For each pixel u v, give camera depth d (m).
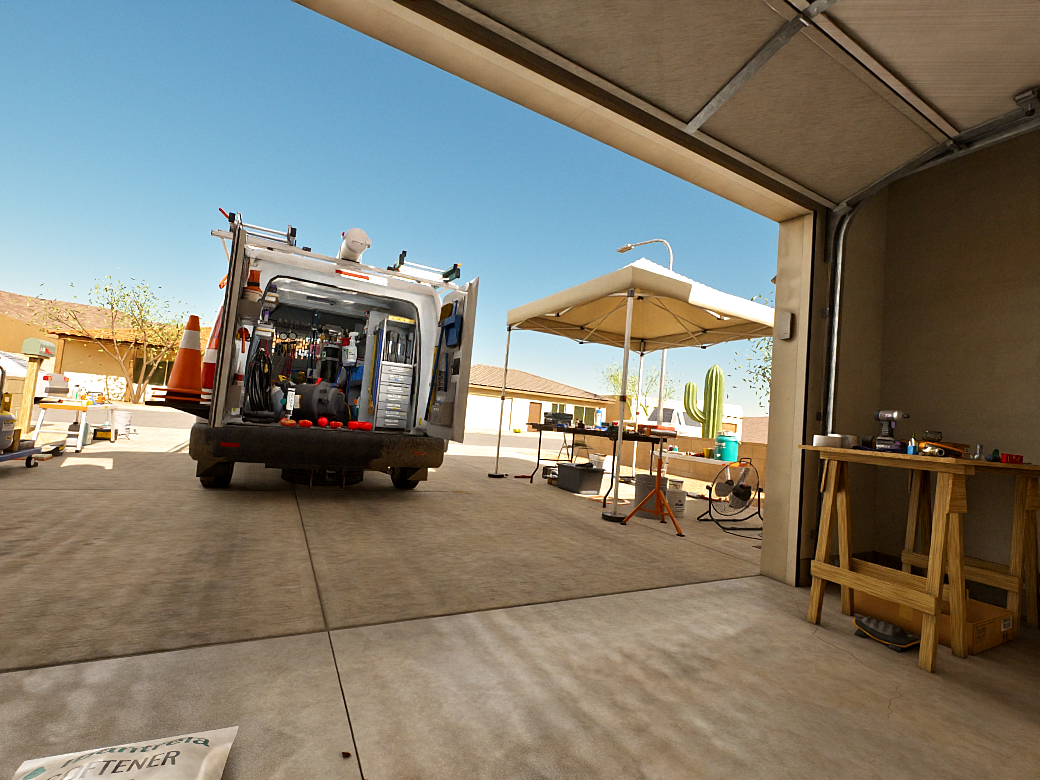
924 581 1.930
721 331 6.003
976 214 2.647
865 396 2.885
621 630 1.778
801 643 1.806
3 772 0.899
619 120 2.005
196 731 1.053
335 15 1.606
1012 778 1.140
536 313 5.444
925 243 2.845
